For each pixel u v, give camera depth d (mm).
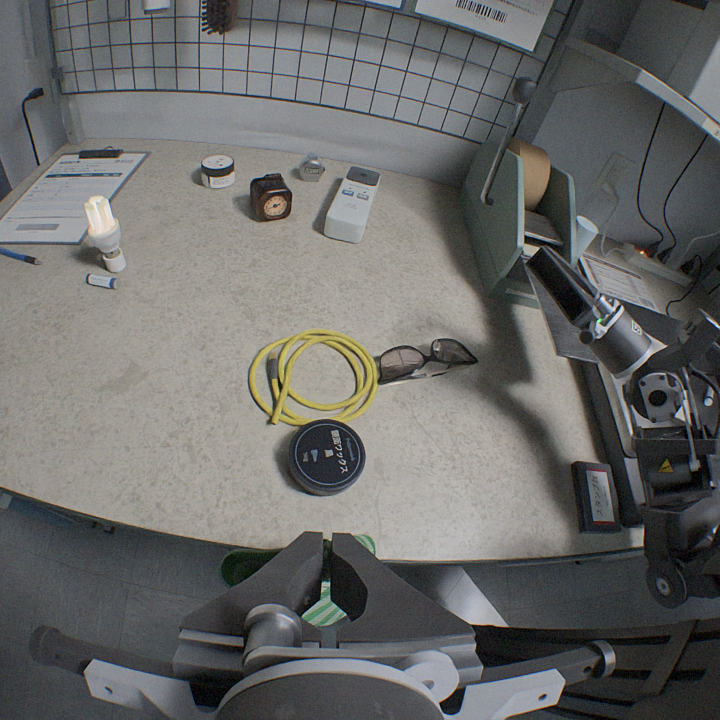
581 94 594
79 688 673
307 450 361
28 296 413
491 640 350
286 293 506
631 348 315
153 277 476
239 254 533
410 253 614
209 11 423
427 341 508
